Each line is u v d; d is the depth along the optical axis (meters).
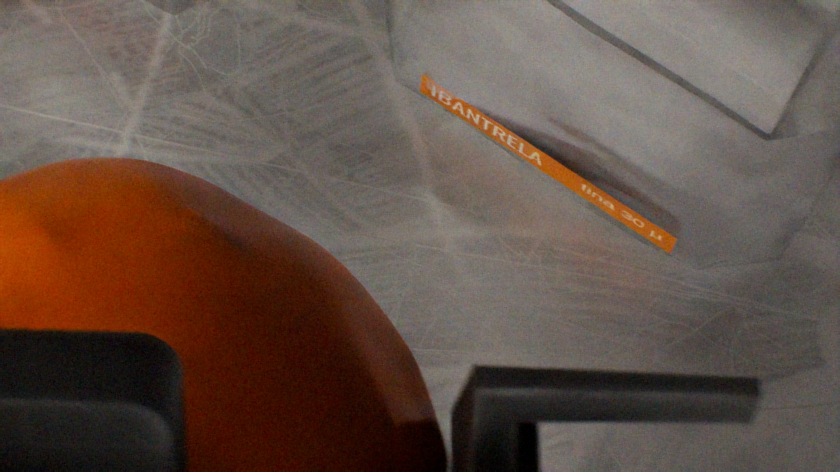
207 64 0.561
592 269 0.550
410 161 0.556
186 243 0.235
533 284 0.549
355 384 0.239
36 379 0.151
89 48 0.561
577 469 0.536
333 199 0.553
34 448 0.151
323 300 0.242
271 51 0.563
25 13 0.563
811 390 0.544
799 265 0.553
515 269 0.549
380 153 0.557
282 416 0.233
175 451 0.153
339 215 0.552
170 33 0.563
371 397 0.240
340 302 0.244
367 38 0.565
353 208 0.552
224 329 0.232
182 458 0.158
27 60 0.560
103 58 0.561
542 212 0.554
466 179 0.556
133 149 0.554
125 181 0.241
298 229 0.550
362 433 0.238
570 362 0.543
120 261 0.232
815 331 0.548
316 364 0.237
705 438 0.539
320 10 0.567
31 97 0.557
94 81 0.559
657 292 0.549
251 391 0.232
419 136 0.558
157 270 0.232
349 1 0.568
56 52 0.561
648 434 0.539
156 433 0.150
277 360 0.234
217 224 0.239
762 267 0.552
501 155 0.558
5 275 0.232
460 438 0.200
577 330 0.546
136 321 0.229
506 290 0.548
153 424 0.150
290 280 0.240
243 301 0.234
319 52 0.564
